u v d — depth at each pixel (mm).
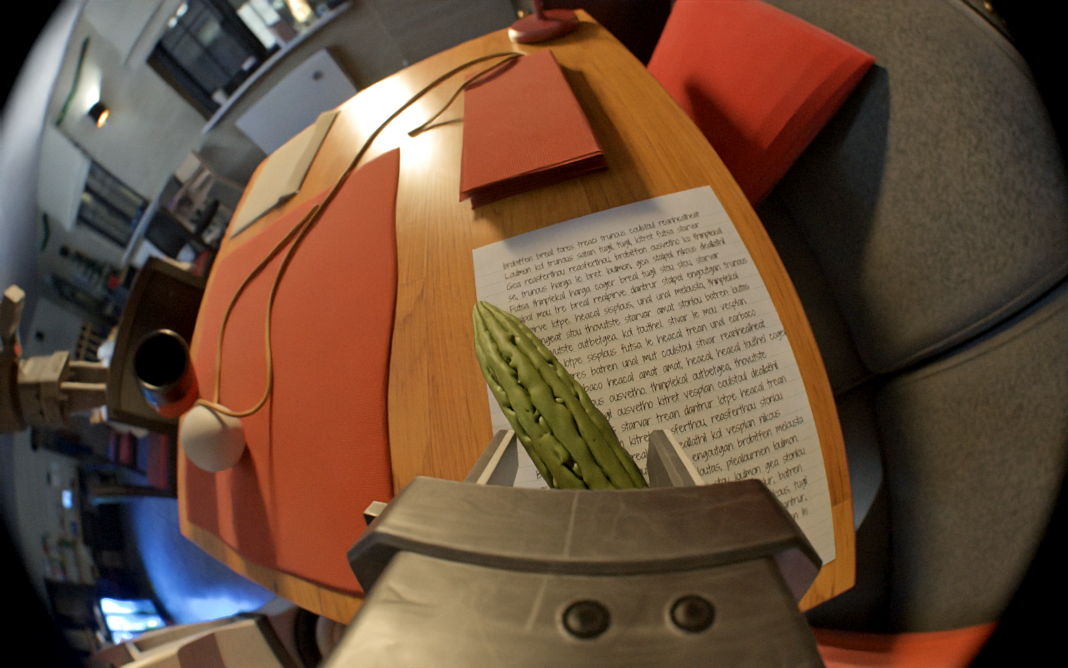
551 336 176
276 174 406
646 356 157
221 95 1153
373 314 219
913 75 94
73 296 1705
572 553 51
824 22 166
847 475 101
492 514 63
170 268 519
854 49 141
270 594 868
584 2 498
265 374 238
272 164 440
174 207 1230
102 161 894
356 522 164
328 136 393
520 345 145
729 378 141
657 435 120
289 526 175
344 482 177
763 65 242
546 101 229
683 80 370
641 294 170
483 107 251
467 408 174
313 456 191
